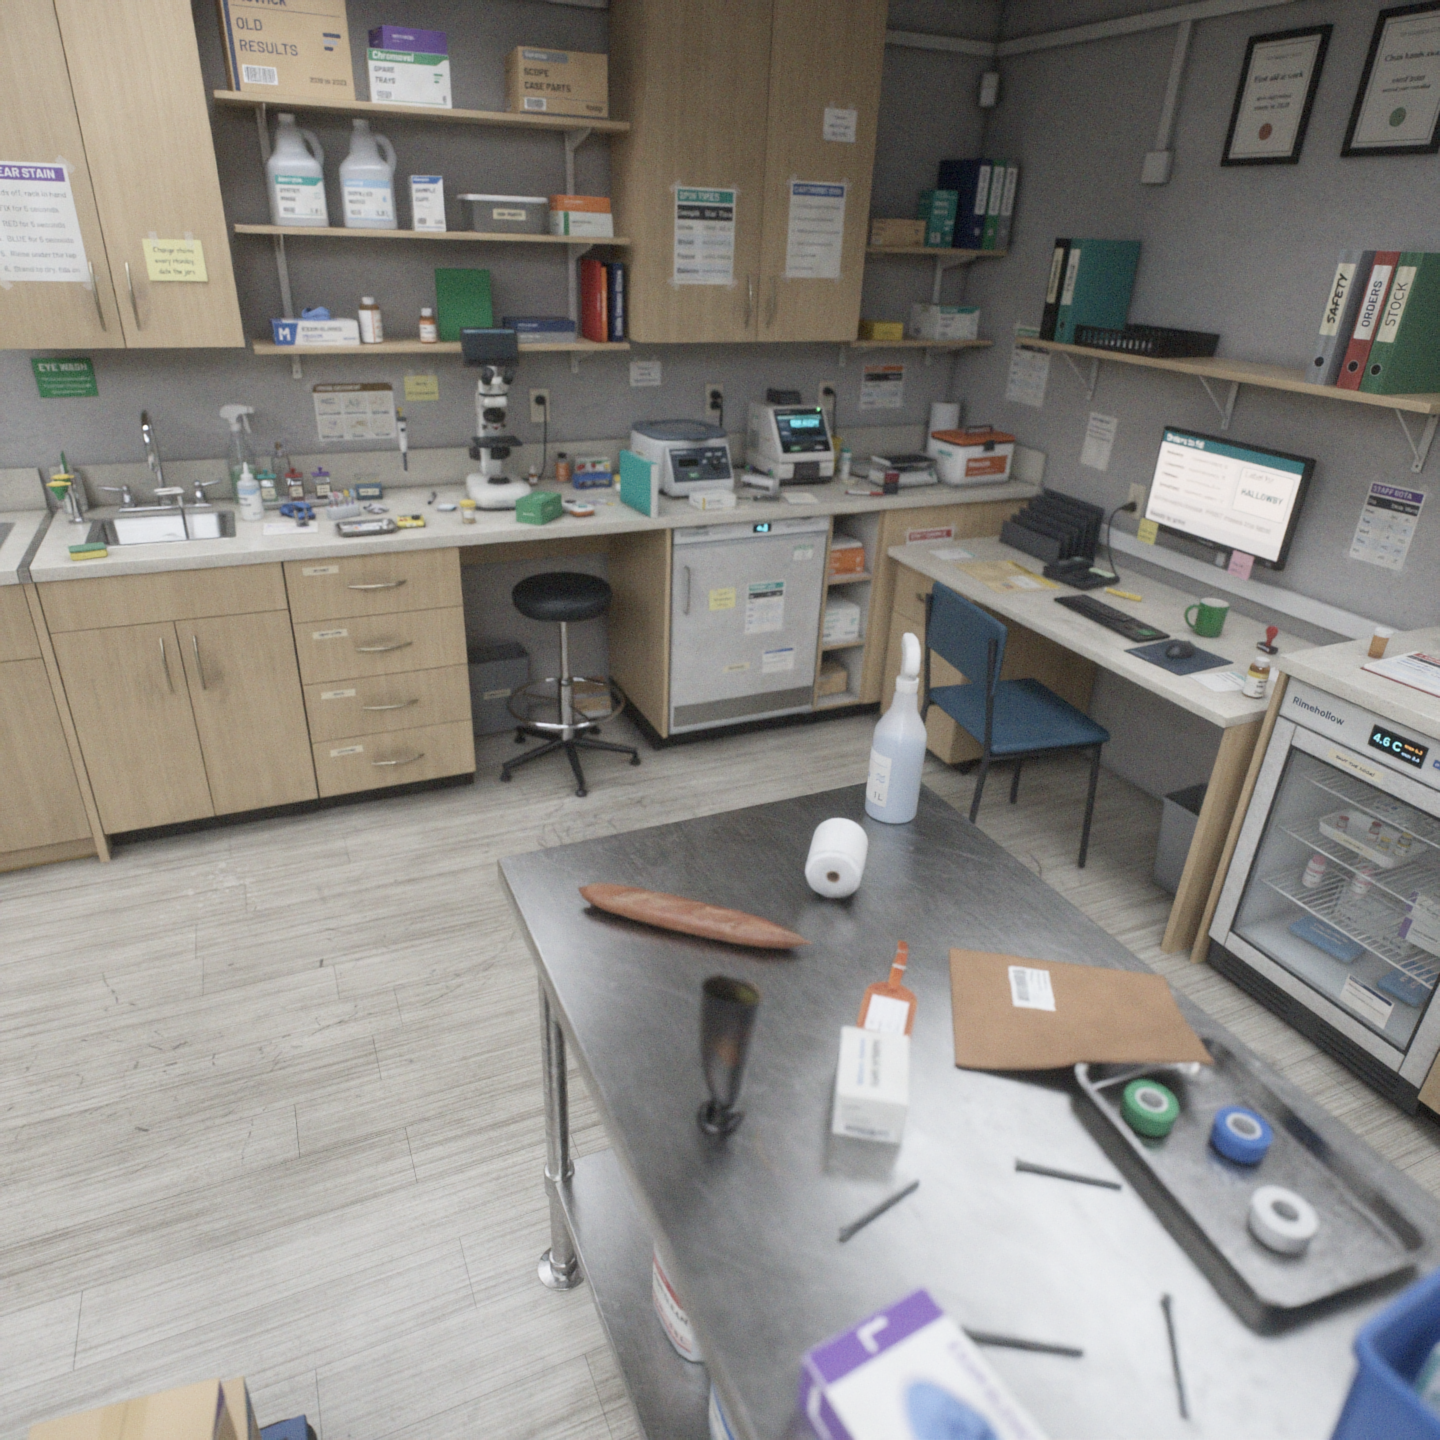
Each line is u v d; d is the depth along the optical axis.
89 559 2.654
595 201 3.170
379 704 3.133
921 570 3.478
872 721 4.026
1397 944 2.224
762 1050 1.179
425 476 3.485
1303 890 2.417
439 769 3.312
